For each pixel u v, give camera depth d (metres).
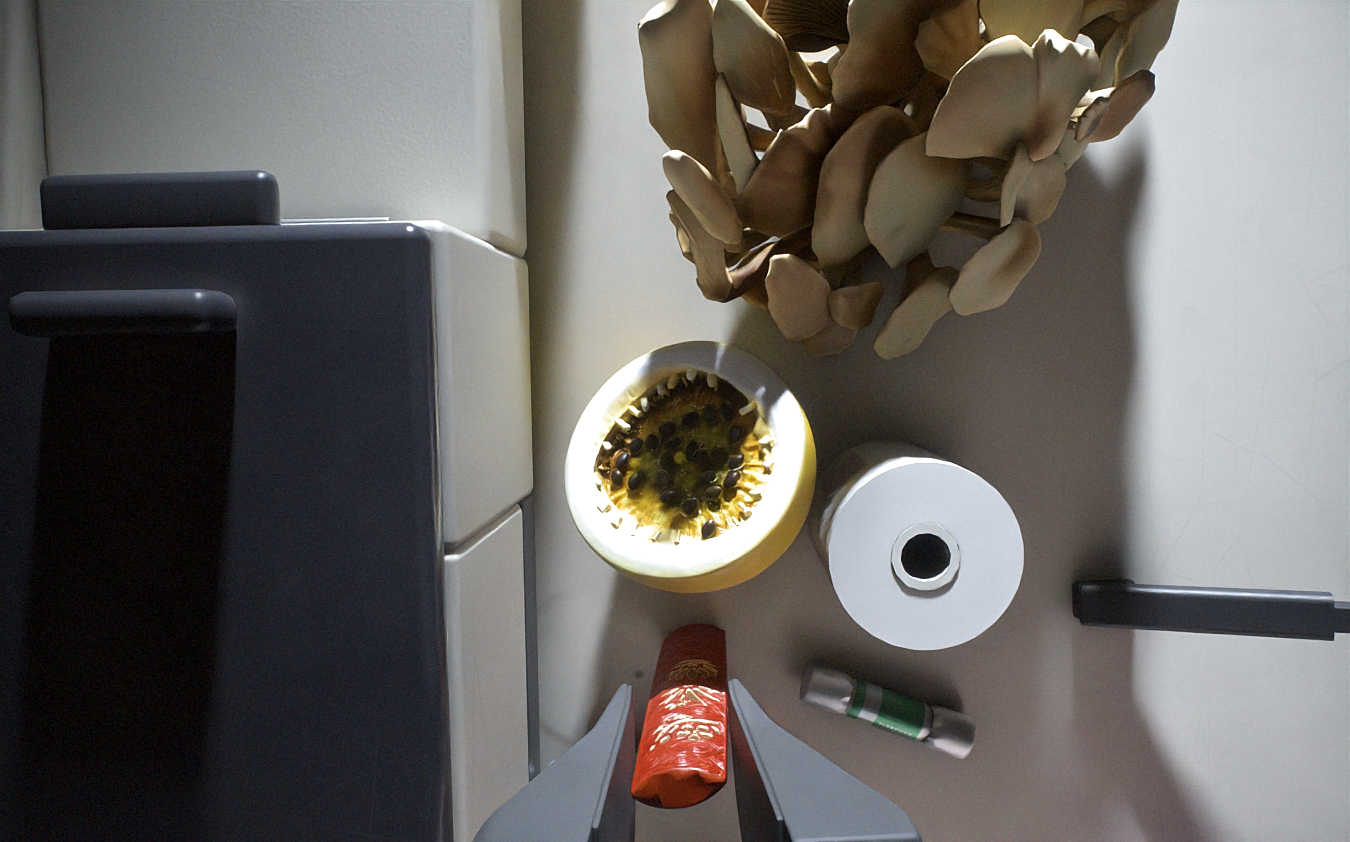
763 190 0.228
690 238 0.233
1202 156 0.263
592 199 0.278
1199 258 0.266
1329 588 0.272
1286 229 0.263
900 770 0.287
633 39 0.272
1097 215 0.267
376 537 0.188
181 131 0.235
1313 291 0.265
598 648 0.291
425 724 0.191
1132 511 0.274
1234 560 0.273
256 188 0.187
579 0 0.272
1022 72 0.207
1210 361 0.269
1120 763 0.282
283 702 0.193
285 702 0.193
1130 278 0.268
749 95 0.220
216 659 0.193
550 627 0.292
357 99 0.230
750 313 0.277
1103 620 0.268
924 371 0.275
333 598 0.190
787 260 0.225
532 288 0.282
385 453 0.186
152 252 0.186
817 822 0.146
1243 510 0.272
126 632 0.194
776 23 0.219
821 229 0.236
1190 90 0.262
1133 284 0.268
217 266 0.185
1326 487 0.269
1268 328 0.266
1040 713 0.282
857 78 0.218
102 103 0.235
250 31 0.231
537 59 0.275
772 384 0.238
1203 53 0.261
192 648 0.193
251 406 0.187
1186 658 0.277
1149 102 0.263
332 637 0.191
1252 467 0.270
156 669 0.194
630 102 0.274
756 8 0.219
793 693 0.288
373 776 0.193
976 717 0.284
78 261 0.187
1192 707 0.279
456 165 0.230
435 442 0.189
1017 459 0.275
